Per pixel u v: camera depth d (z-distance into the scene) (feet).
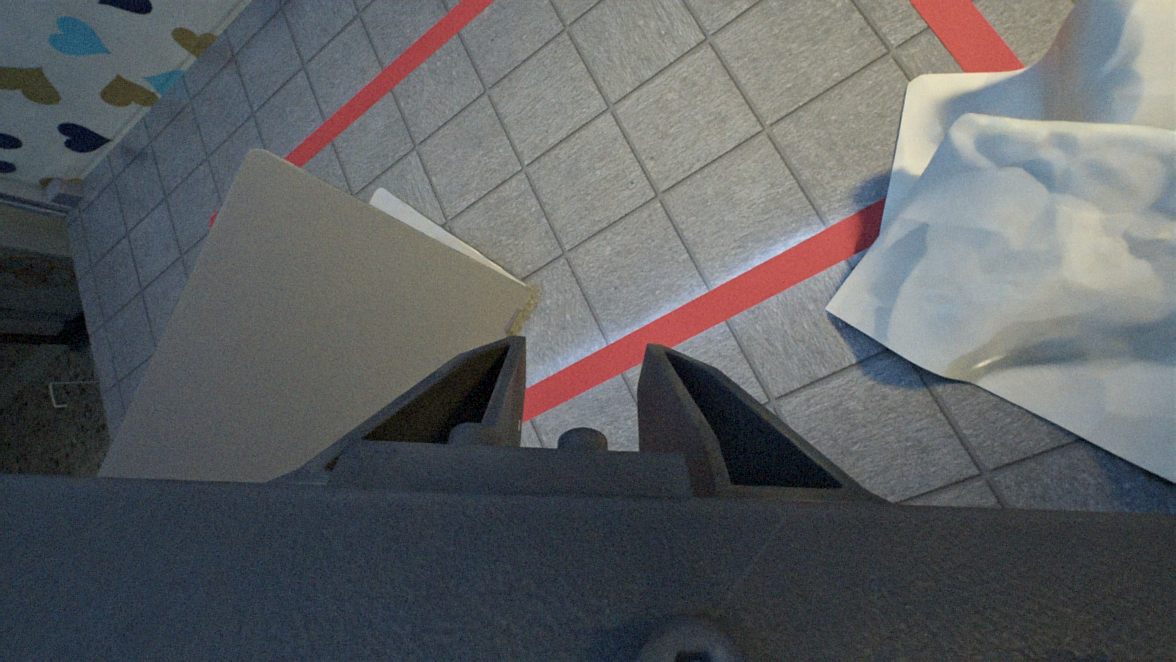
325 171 1.656
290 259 0.980
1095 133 0.738
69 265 5.699
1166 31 0.723
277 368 1.059
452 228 1.446
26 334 6.403
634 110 1.255
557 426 1.281
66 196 2.177
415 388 0.235
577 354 1.272
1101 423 0.873
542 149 1.348
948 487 0.962
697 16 1.208
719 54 1.182
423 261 1.106
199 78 1.951
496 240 1.386
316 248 0.993
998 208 0.832
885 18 1.053
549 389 1.296
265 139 1.781
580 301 1.278
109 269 2.108
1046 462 0.909
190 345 0.964
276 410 1.097
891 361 1.011
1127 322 0.810
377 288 1.085
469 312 1.214
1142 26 0.738
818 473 0.221
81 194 2.215
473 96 1.446
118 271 2.081
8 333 6.250
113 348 2.060
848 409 1.034
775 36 1.136
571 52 1.333
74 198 2.203
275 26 1.798
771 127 1.127
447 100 1.481
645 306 1.213
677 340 1.177
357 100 1.620
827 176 1.077
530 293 1.315
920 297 0.934
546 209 1.332
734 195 1.149
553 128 1.340
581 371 1.265
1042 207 0.791
